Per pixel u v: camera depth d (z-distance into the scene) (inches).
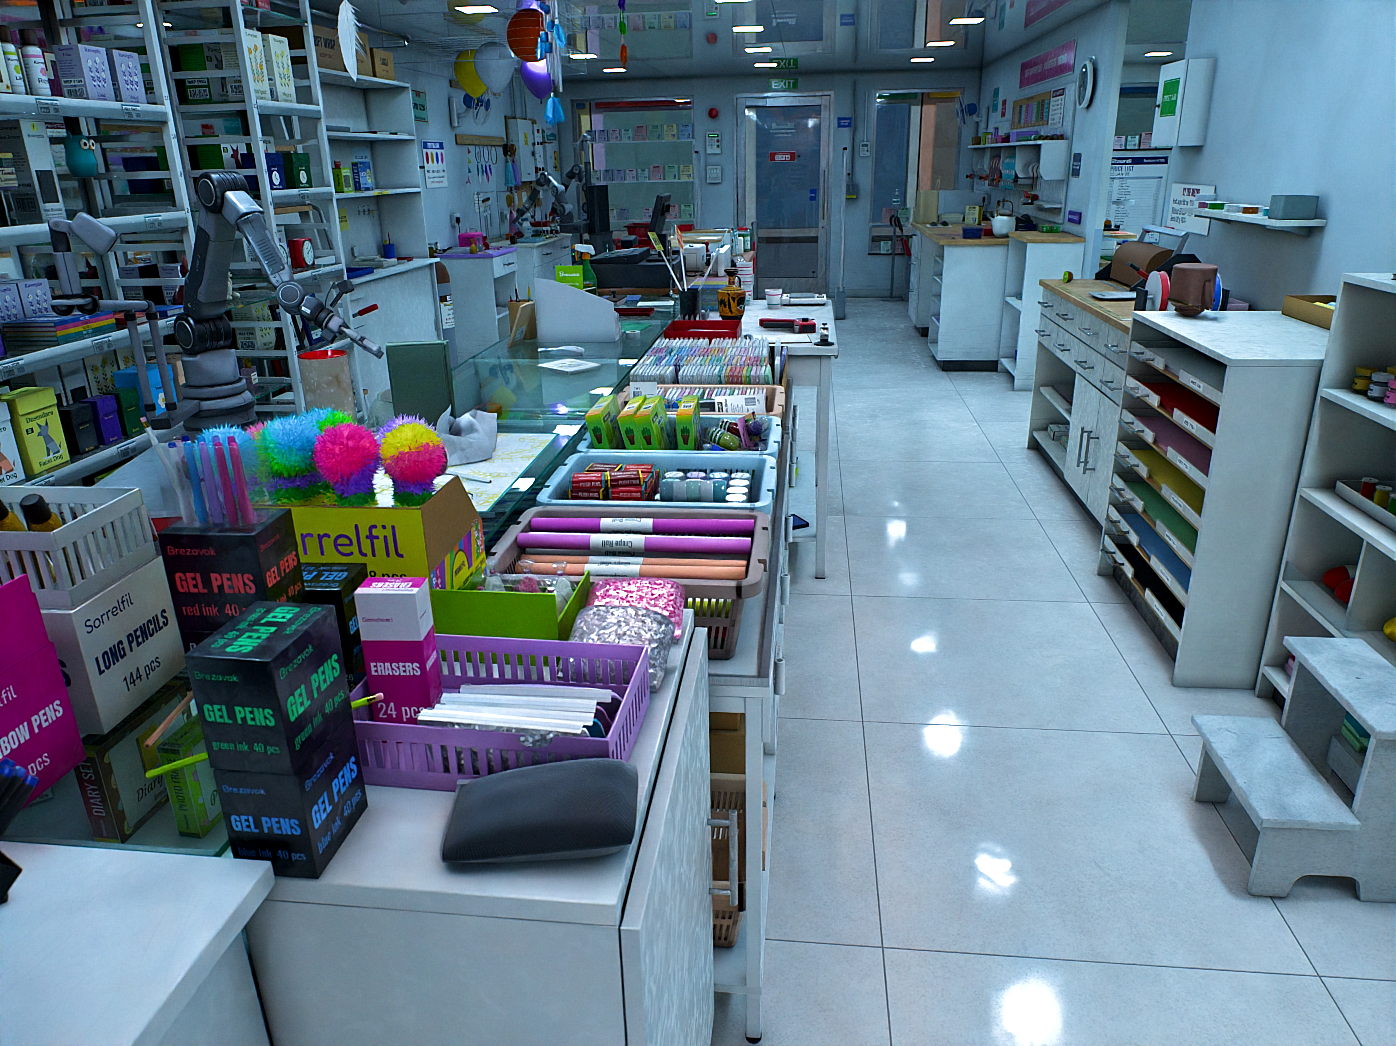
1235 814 86.15
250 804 32.28
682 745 42.73
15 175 90.58
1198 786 87.47
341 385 70.31
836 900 77.41
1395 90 106.83
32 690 35.47
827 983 69.60
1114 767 93.24
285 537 39.69
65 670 38.84
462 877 33.09
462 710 37.62
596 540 61.59
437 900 32.63
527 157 341.35
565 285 122.12
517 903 32.26
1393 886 74.87
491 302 271.12
